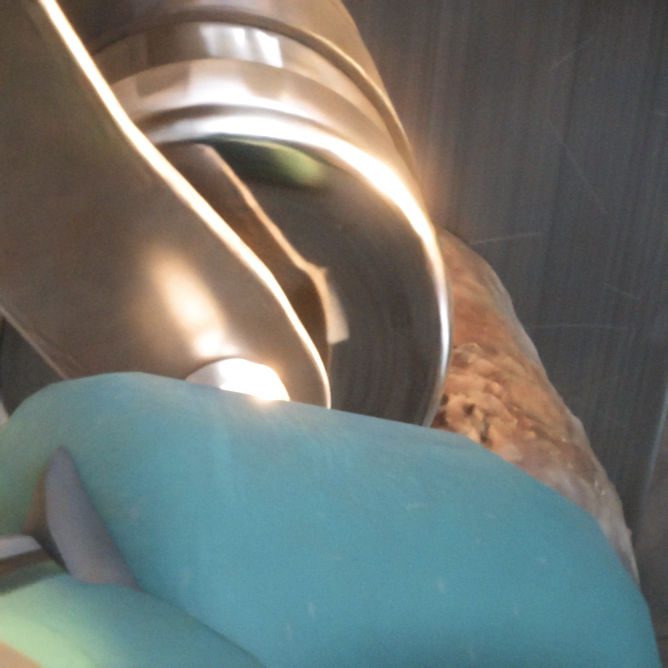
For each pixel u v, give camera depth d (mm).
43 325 107
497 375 218
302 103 122
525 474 56
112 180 98
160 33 133
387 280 128
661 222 276
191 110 117
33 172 96
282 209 122
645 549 1599
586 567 52
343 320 129
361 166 122
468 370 218
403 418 136
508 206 267
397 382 134
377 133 130
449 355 134
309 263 125
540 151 262
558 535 53
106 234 103
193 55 127
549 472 202
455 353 223
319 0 149
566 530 53
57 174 96
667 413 1498
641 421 302
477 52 249
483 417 207
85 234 102
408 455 52
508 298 267
